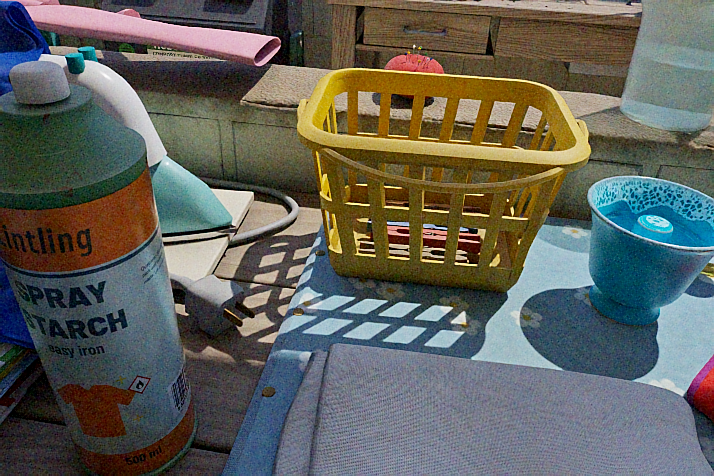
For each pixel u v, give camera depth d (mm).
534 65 2143
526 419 306
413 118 471
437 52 1652
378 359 336
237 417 339
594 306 419
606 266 385
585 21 1515
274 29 1802
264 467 302
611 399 312
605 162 507
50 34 2253
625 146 495
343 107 525
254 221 520
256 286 442
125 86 410
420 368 330
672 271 359
